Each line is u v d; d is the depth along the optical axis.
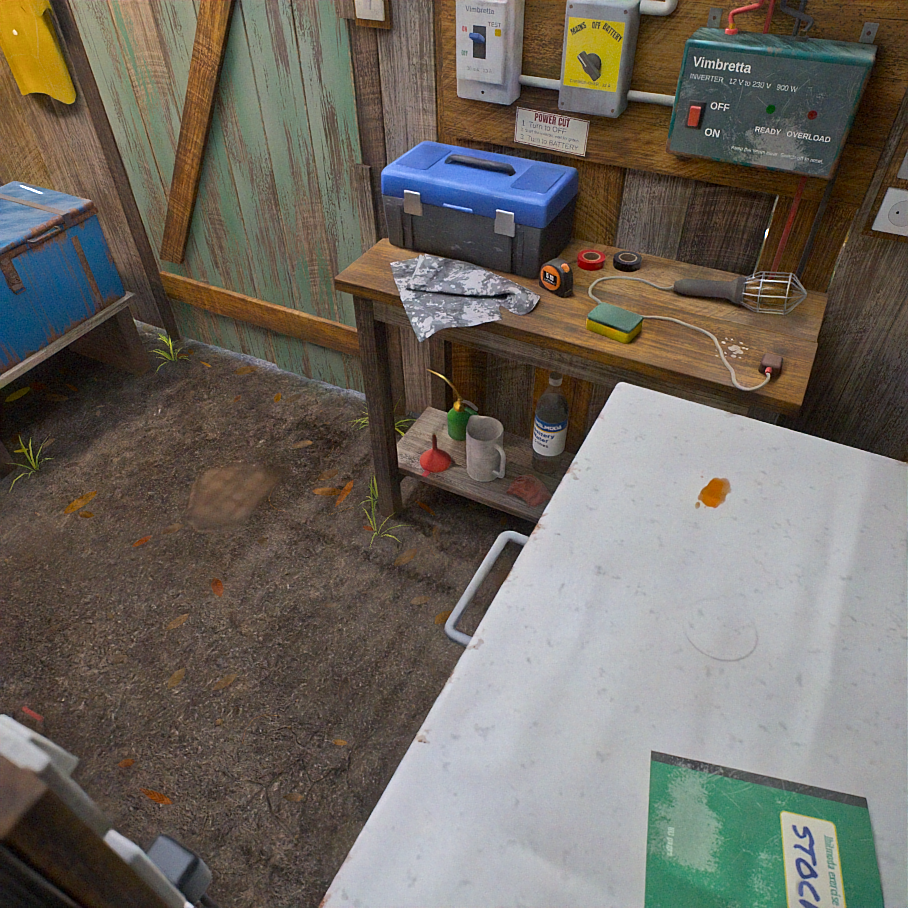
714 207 1.552
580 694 0.811
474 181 1.529
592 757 0.759
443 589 1.960
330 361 2.480
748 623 0.873
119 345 2.603
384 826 0.713
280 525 2.136
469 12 1.438
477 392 2.240
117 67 2.095
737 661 0.837
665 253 1.669
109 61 2.095
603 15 1.337
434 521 2.137
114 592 1.972
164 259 2.521
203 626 1.889
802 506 1.008
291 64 1.818
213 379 2.653
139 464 2.334
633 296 1.527
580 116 1.542
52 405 2.560
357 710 1.713
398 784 0.742
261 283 2.393
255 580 1.993
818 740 0.768
